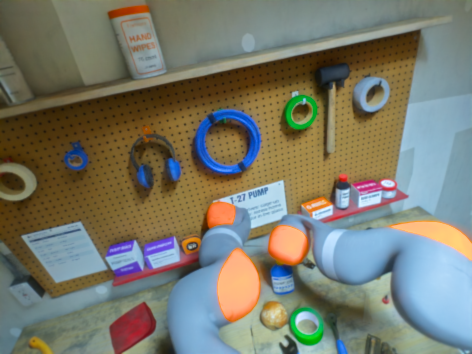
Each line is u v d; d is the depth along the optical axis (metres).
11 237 0.910
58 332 1.091
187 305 0.560
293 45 0.787
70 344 1.038
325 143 1.032
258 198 1.083
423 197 1.366
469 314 0.431
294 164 1.045
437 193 1.377
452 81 1.064
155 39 0.680
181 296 0.580
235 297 0.553
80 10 0.682
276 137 0.968
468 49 1.011
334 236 0.663
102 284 1.136
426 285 0.461
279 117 0.933
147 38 0.657
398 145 1.126
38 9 0.662
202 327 0.535
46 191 0.862
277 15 0.797
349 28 0.867
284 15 0.802
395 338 0.873
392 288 0.514
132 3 0.701
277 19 0.803
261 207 1.109
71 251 0.992
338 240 0.644
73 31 0.699
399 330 0.891
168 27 0.746
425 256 0.488
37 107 0.650
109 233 0.995
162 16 0.730
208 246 0.742
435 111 1.116
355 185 1.130
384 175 1.191
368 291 1.026
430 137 1.179
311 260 1.195
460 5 0.919
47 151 0.804
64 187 0.870
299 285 1.097
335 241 0.647
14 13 0.655
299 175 1.077
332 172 1.111
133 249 0.974
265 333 0.954
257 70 0.838
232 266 0.601
